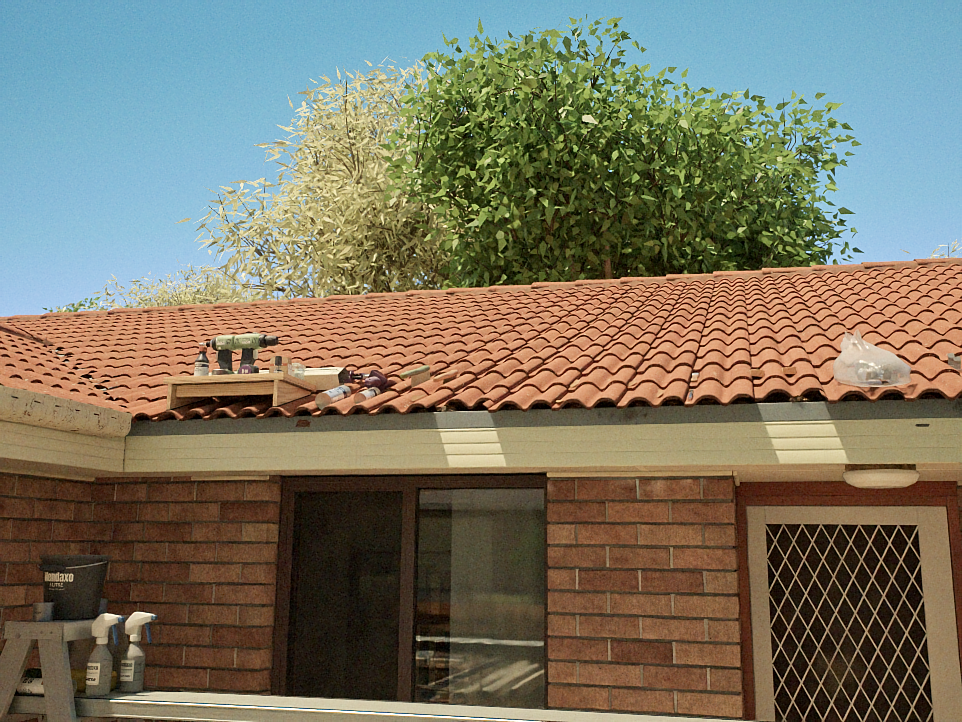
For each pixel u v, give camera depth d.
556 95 13.222
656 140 13.482
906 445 3.063
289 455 3.619
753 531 4.179
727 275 7.893
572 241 14.419
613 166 13.270
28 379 3.712
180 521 4.255
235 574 4.130
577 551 3.768
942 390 3.134
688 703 3.562
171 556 4.225
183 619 4.155
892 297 5.720
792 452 3.148
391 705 2.921
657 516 3.712
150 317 8.860
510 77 13.630
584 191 12.898
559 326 5.511
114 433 3.603
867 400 3.304
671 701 3.577
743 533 4.189
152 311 9.275
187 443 3.742
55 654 3.011
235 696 3.066
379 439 3.535
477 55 12.949
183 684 4.099
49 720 2.964
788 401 3.391
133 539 4.291
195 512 4.236
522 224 14.164
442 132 14.640
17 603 3.923
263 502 4.168
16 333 6.630
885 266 7.578
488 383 3.865
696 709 3.550
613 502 3.764
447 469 3.773
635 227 15.127
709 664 3.567
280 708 2.858
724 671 3.548
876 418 3.101
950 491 4.003
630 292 7.314
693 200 13.921
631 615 3.678
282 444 3.634
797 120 16.678
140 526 4.292
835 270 7.662
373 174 18.617
